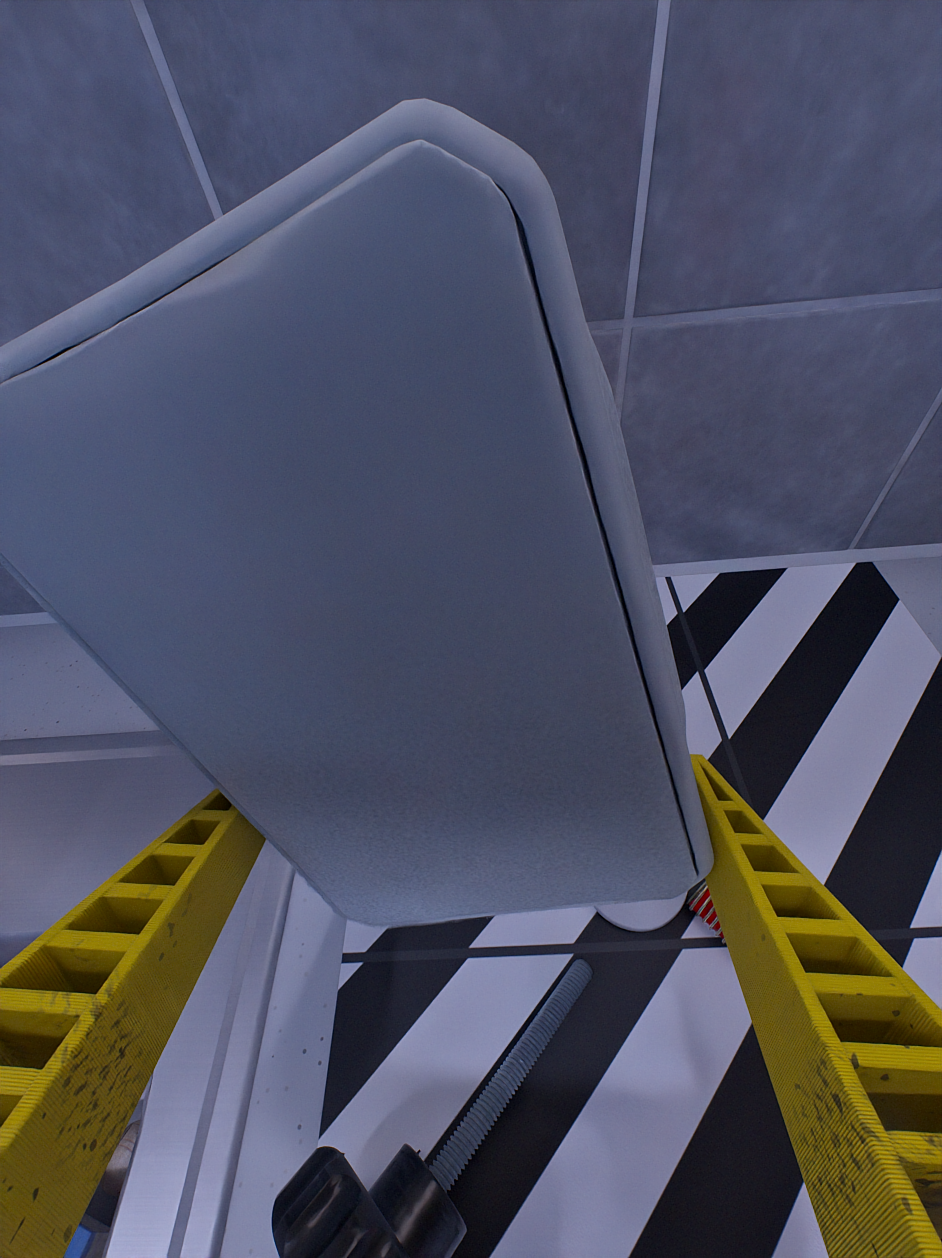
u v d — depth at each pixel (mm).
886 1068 65
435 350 52
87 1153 68
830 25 154
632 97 165
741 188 183
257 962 203
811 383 237
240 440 59
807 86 164
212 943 97
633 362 228
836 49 158
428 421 56
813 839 217
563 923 205
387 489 61
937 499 288
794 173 180
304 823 101
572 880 103
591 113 168
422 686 77
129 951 78
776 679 268
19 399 60
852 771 234
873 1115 60
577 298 52
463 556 65
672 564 321
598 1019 185
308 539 65
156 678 82
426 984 196
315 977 201
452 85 162
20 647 329
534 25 153
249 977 200
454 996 193
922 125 172
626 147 174
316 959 205
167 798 252
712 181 182
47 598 76
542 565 64
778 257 199
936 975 185
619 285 205
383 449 58
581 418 56
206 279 52
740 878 92
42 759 272
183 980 88
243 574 69
